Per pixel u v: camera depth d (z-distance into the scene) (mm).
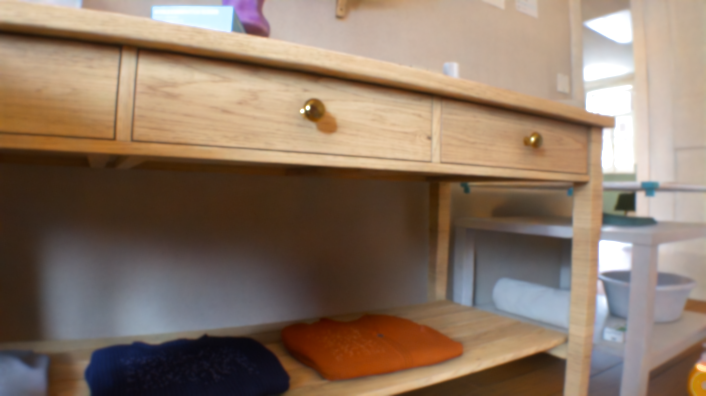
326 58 622
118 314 1047
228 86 581
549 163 929
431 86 721
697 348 1478
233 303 1201
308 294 1318
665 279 1516
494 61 1744
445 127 775
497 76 1751
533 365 1418
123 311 1053
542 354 1520
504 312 1518
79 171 1007
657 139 2460
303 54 604
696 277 2220
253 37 568
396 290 1484
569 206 2000
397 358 851
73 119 484
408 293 1510
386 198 1466
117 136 510
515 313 1496
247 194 1227
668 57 2396
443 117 773
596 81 7980
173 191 1124
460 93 755
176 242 1126
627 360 1029
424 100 751
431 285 1483
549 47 1940
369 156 694
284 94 622
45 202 966
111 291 1040
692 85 2278
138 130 522
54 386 673
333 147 661
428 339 958
